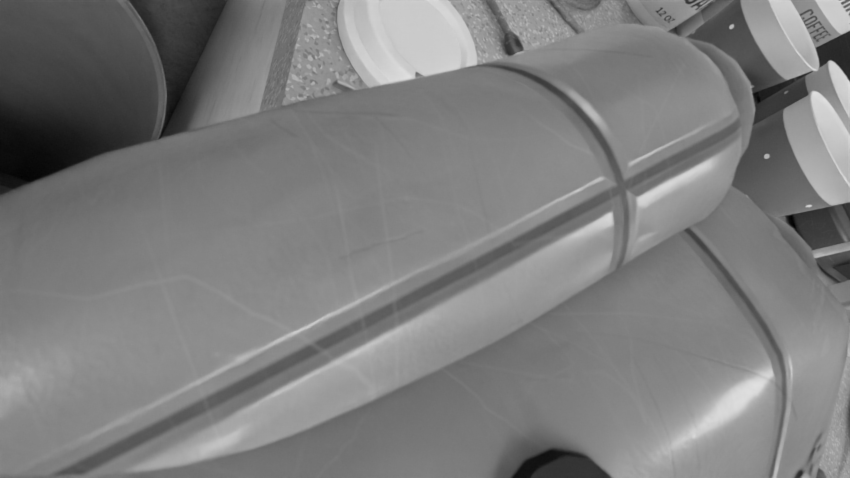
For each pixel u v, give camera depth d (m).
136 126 0.624
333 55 0.258
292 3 0.287
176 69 0.822
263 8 0.376
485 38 0.344
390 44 0.259
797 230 0.578
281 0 0.321
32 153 0.866
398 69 0.259
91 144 0.765
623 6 0.508
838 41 0.605
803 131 0.352
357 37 0.259
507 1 0.377
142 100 0.600
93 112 0.714
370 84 0.263
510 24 0.369
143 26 0.560
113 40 0.601
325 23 0.262
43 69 0.692
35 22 0.626
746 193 0.386
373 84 0.262
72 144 0.801
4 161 0.895
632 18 0.511
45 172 0.902
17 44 0.659
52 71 0.691
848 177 0.390
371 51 0.258
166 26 0.742
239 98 0.338
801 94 0.450
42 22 0.624
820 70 0.448
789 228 0.052
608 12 0.481
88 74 0.668
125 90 0.633
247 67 0.351
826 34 0.499
